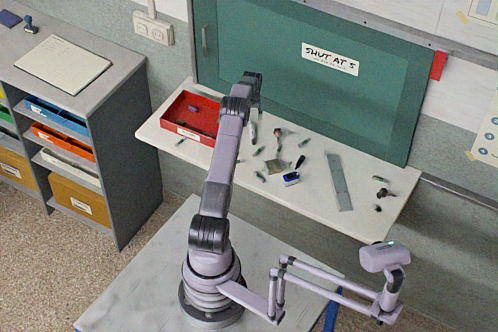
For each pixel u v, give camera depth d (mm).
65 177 3122
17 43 2875
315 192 2401
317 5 2168
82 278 3262
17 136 3258
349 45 2219
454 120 2241
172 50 2731
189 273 1941
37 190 3453
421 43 2064
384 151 2455
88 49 2857
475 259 2640
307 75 2404
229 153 1915
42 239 3401
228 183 1878
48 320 3126
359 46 2201
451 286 2826
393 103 2288
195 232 1831
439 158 2385
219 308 2015
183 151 2518
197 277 1929
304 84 2441
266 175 2448
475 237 2559
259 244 2261
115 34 2851
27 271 3286
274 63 2448
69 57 2803
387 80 2236
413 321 3111
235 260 1964
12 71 2768
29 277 3266
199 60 2640
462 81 2124
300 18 2244
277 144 2542
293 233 3161
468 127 2231
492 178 2324
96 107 2664
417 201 2588
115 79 2745
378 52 2179
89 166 2942
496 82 2065
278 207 3083
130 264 2210
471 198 2388
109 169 2953
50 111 2846
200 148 2527
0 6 3027
